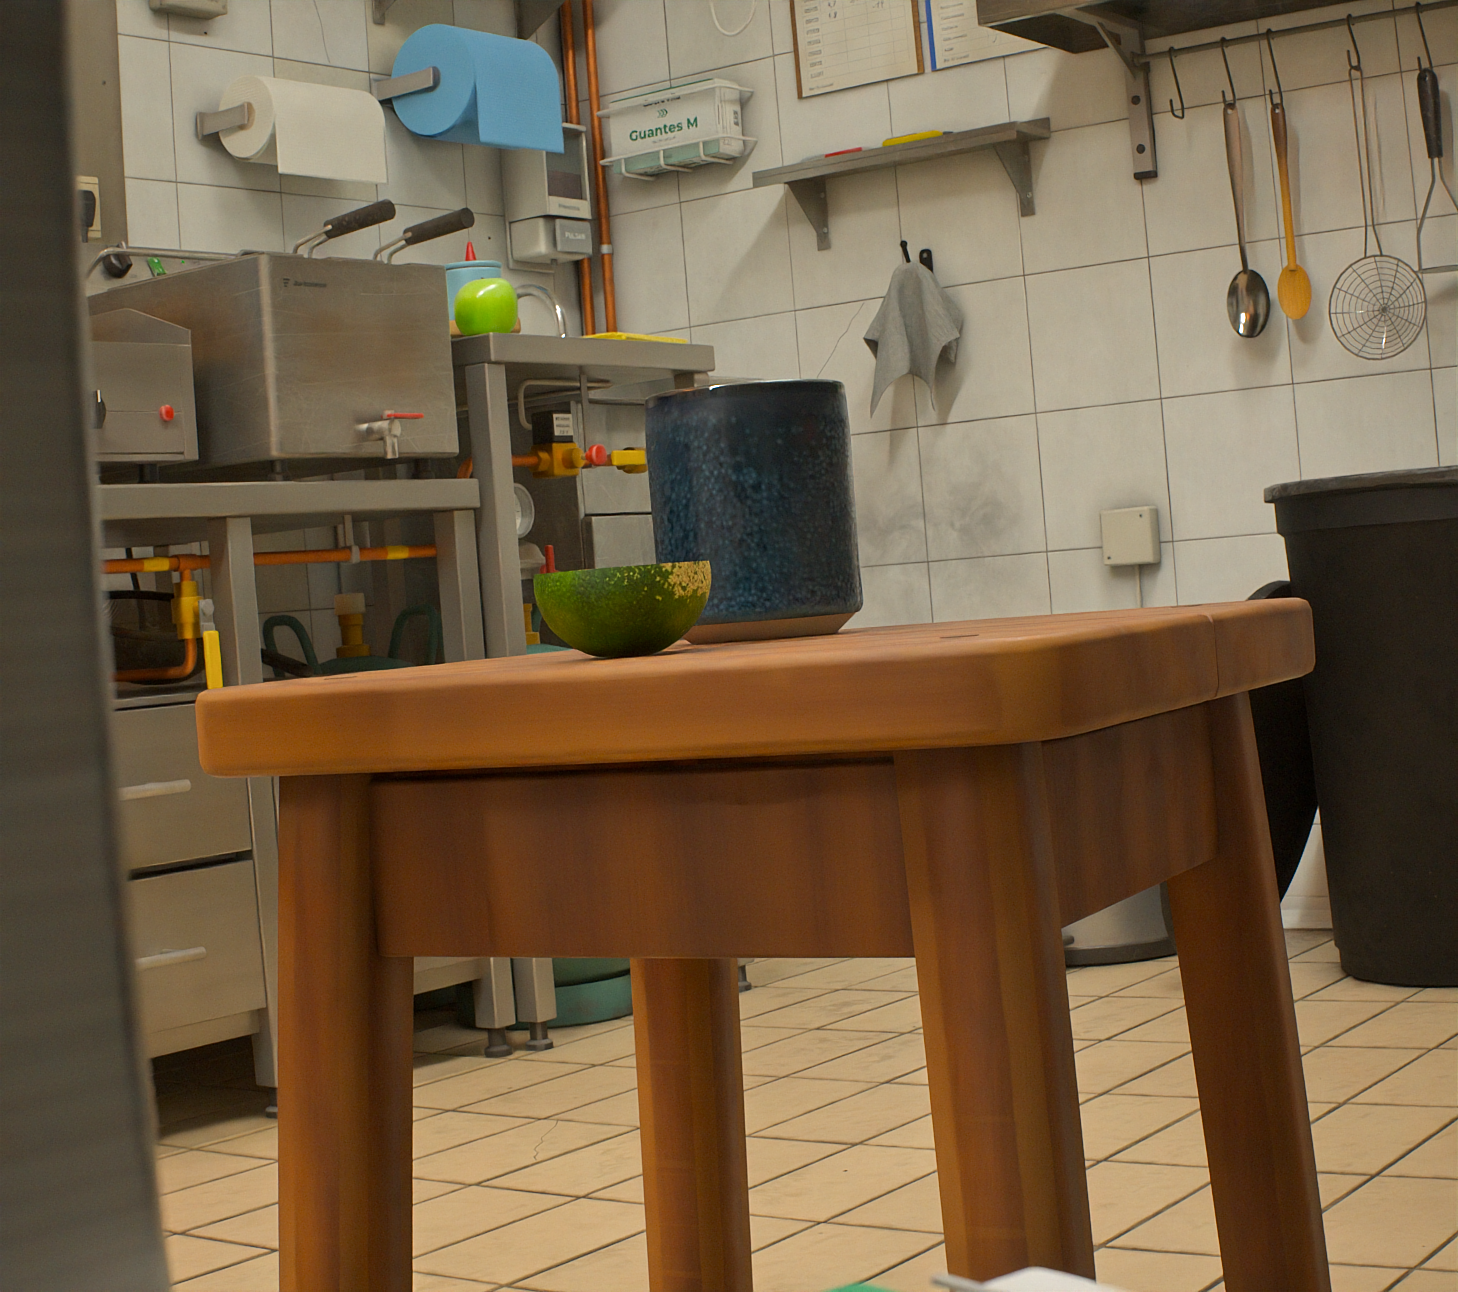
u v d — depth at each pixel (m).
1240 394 3.388
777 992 3.213
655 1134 1.059
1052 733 0.691
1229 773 0.918
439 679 0.774
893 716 0.699
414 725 0.778
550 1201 2.149
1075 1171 0.726
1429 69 3.132
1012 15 3.247
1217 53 3.371
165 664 2.891
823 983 3.259
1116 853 0.816
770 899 0.758
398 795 0.823
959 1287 0.157
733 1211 1.067
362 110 3.472
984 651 0.687
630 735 0.740
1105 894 0.804
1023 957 0.710
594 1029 3.036
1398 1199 1.890
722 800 0.765
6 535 0.106
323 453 2.671
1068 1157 0.722
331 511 2.690
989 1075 0.713
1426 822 2.770
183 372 2.607
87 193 3.144
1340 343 3.226
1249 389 3.380
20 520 0.107
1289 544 2.929
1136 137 3.439
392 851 0.826
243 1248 2.042
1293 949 3.182
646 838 0.778
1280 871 3.242
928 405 3.692
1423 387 3.226
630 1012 3.115
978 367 3.636
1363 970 2.881
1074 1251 0.718
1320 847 3.357
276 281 2.623
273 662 2.820
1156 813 0.856
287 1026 0.837
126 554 3.198
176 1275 1.962
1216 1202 0.941
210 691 0.826
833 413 0.940
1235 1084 0.931
